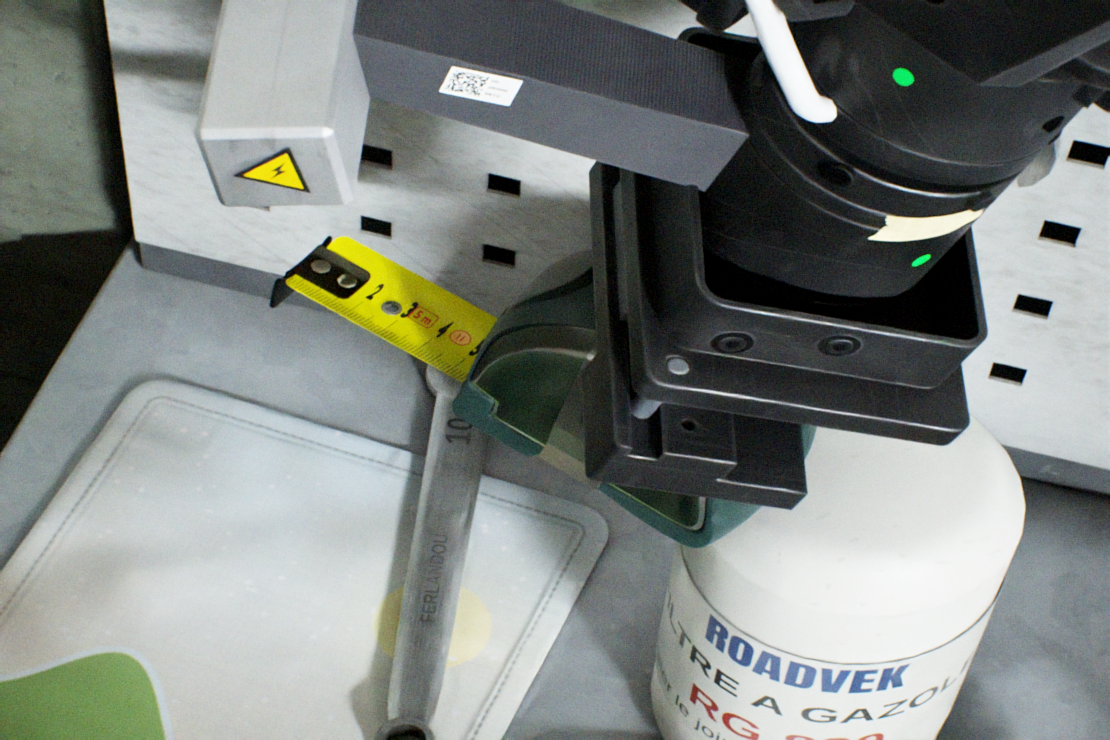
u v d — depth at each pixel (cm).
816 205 54.2
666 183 57.3
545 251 82.5
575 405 62.9
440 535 83.0
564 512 84.3
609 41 54.7
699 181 55.9
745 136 54.6
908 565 67.0
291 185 51.5
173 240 87.5
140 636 80.8
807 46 52.5
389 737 78.7
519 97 53.7
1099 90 50.6
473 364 65.0
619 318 57.8
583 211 80.3
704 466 56.6
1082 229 74.8
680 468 56.6
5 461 84.7
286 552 82.9
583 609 82.3
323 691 79.9
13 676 79.7
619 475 56.8
